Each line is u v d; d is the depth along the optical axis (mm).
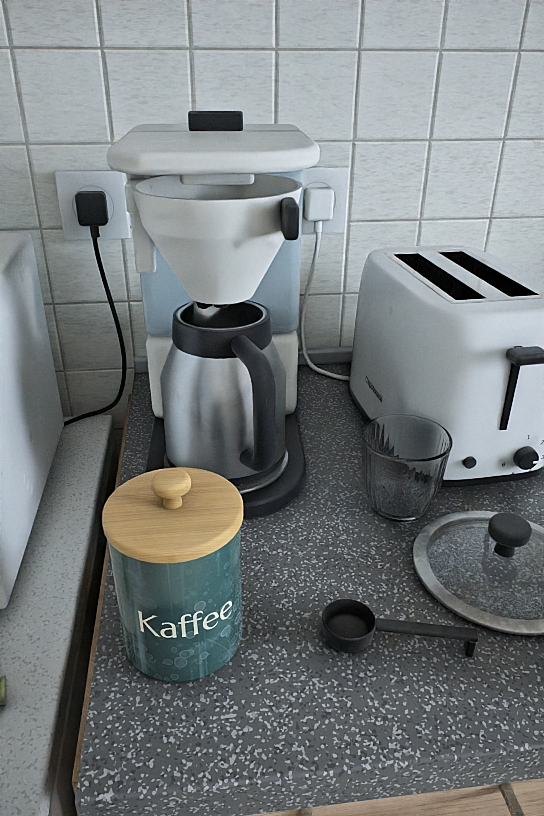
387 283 679
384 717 428
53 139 756
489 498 644
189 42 725
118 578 425
